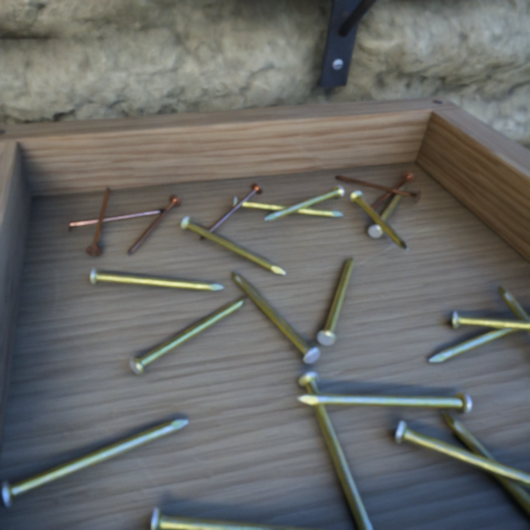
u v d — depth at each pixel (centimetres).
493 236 32.0
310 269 29.1
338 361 23.7
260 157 36.5
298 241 31.3
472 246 31.1
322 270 29.1
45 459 19.6
